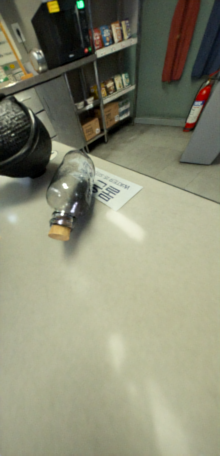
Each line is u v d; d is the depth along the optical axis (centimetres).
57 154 20.0
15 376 5.4
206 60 113.4
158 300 5.8
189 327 5.0
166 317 5.4
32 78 97.3
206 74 123.8
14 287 7.9
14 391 5.1
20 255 9.4
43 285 7.5
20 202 13.9
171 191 9.6
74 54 109.6
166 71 142.4
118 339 5.3
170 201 9.1
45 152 13.2
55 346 5.7
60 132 136.7
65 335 5.8
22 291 7.6
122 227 8.7
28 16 101.8
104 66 159.0
